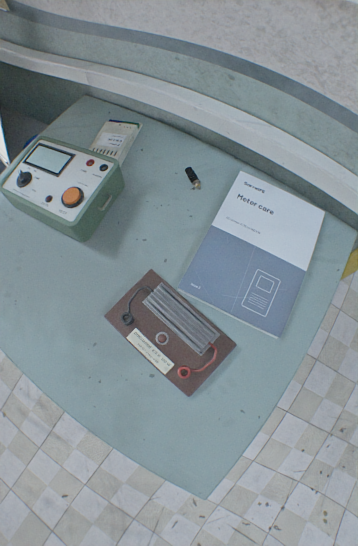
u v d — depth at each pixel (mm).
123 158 441
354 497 1015
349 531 970
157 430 314
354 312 1352
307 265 372
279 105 315
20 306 366
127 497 1039
